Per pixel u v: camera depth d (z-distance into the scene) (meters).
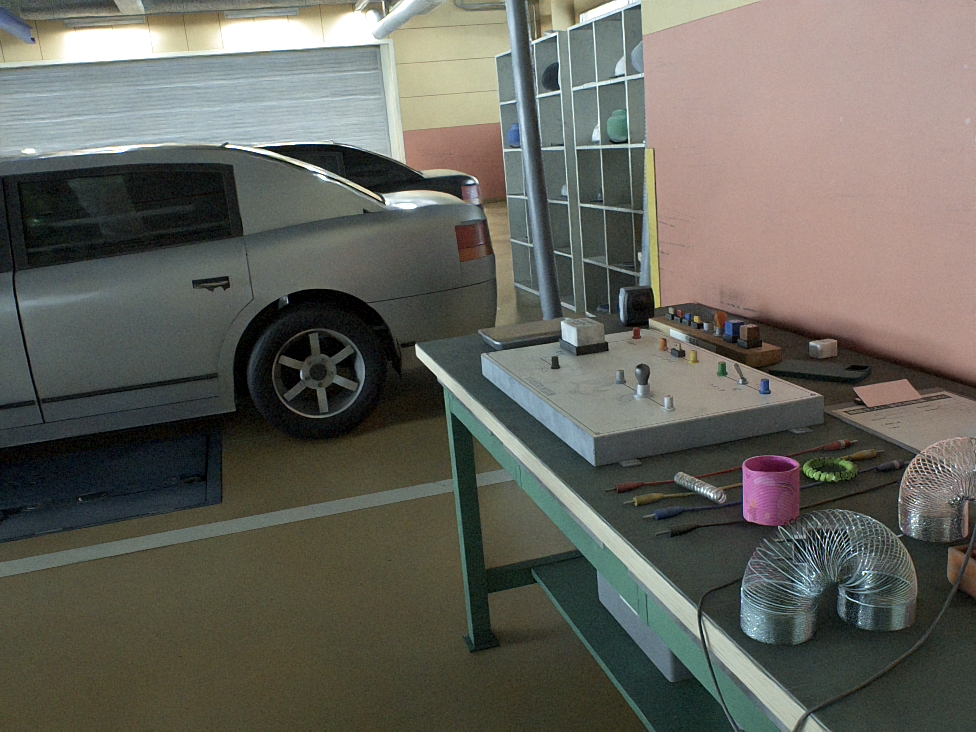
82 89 16.460
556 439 1.443
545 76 6.356
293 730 2.088
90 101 16.528
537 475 1.382
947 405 1.424
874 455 1.247
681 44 2.292
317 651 2.409
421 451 3.892
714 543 1.044
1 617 2.755
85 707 2.252
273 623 2.574
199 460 4.036
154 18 15.565
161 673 2.372
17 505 3.738
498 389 1.756
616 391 1.512
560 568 2.331
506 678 2.213
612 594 2.058
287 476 3.738
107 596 2.829
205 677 2.335
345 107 17.747
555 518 1.497
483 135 17.530
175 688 2.298
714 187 2.241
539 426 1.514
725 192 2.195
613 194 5.726
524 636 2.390
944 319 1.569
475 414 1.719
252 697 2.230
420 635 2.441
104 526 3.388
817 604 0.842
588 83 5.814
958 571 0.891
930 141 1.539
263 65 17.204
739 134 2.099
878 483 1.166
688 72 2.279
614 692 2.120
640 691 1.798
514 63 2.983
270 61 17.223
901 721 0.717
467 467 2.243
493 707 2.105
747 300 2.173
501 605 2.558
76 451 4.334
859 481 1.178
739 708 0.963
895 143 1.619
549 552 2.853
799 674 0.788
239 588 2.802
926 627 0.841
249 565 2.954
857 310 1.788
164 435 4.461
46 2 14.971
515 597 2.595
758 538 1.046
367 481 3.600
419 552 2.935
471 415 1.980
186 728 2.132
